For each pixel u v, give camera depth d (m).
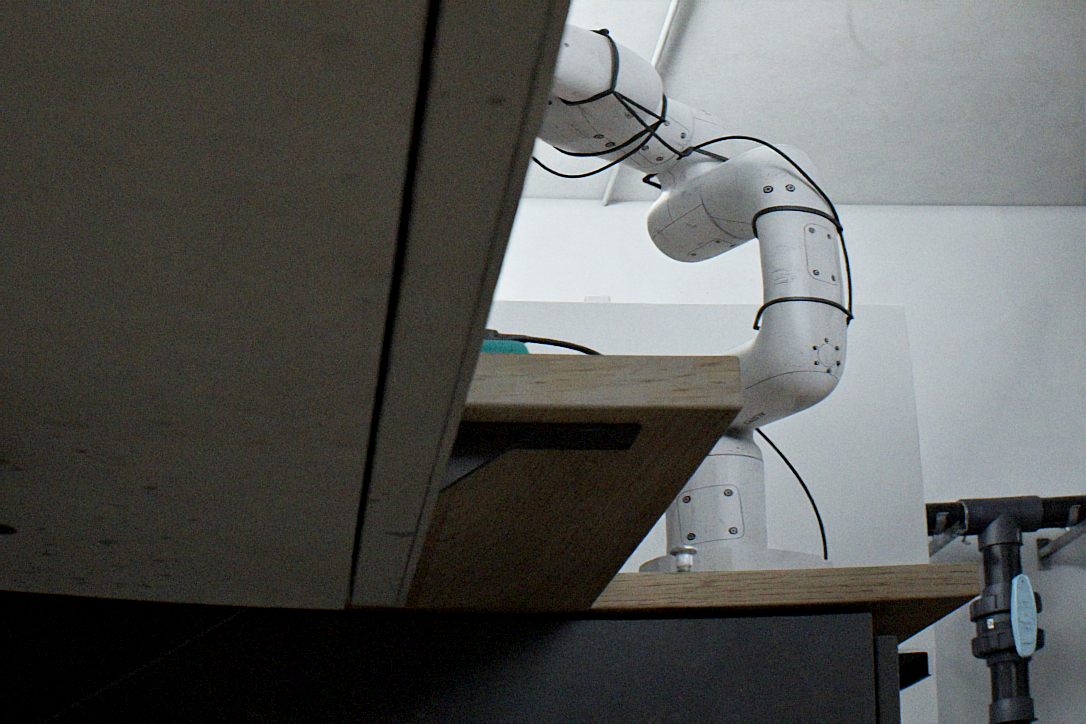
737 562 1.272
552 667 1.041
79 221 0.346
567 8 0.278
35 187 0.334
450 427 0.450
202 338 0.397
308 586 0.607
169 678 1.033
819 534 2.373
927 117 5.067
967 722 4.376
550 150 5.298
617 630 1.058
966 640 4.554
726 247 1.512
